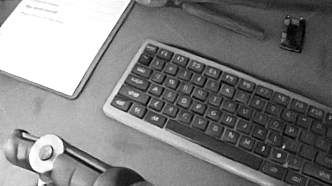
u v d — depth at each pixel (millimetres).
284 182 374
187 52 498
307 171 371
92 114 456
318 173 368
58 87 478
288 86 455
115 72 489
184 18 534
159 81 449
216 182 395
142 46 486
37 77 491
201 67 452
